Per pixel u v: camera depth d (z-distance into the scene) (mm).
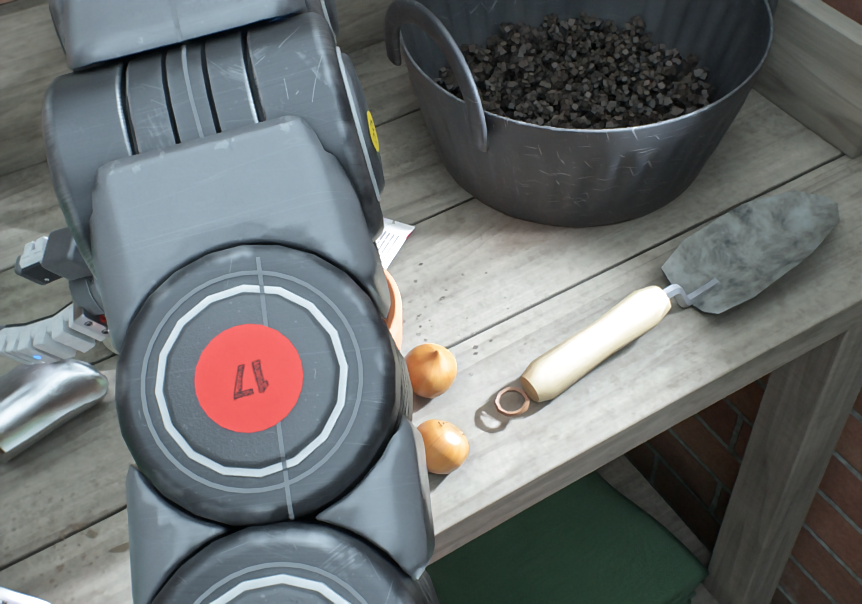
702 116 806
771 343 812
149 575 210
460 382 792
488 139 827
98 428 771
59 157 226
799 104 975
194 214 222
